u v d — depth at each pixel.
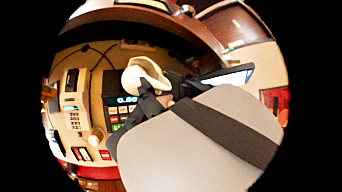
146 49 0.400
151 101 0.052
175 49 0.536
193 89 0.067
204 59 0.620
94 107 0.251
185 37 0.183
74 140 0.139
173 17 0.121
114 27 0.211
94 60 0.248
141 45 0.359
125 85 0.125
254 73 0.414
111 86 0.240
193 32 0.160
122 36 0.301
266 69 0.231
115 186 0.395
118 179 0.622
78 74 0.158
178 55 0.573
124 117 0.288
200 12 0.712
